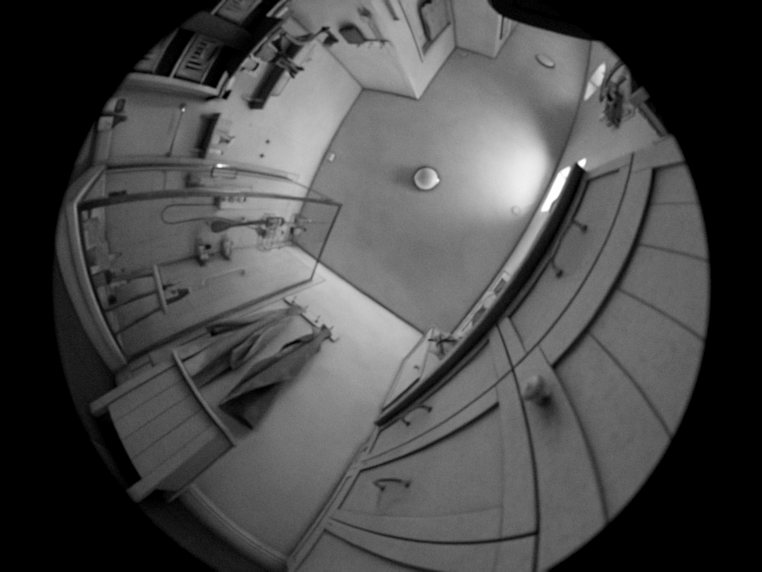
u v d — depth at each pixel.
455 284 1.974
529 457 0.098
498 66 0.980
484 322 0.393
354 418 1.018
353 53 0.918
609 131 0.358
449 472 0.179
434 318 2.156
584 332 0.134
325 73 1.132
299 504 0.443
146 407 0.202
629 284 0.086
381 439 0.510
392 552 0.083
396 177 1.887
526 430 0.129
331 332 1.469
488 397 0.236
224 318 1.082
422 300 2.153
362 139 1.874
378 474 0.327
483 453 0.162
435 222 1.882
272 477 0.505
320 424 0.886
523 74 0.900
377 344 1.729
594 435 0.056
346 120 1.854
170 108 0.360
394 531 0.122
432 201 1.833
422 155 1.721
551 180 1.282
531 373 0.183
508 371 0.234
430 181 1.714
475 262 1.839
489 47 0.793
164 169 0.524
